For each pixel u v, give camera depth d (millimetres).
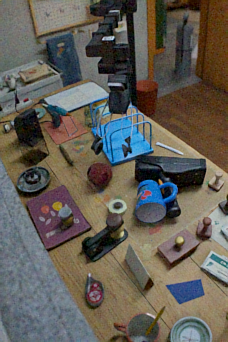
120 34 2088
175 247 689
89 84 1459
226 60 2571
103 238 711
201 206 808
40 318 329
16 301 347
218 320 560
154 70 3296
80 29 1871
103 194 880
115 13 983
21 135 1082
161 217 773
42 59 1856
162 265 682
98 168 866
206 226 703
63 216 742
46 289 360
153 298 620
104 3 1167
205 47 2775
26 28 1653
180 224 769
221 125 2340
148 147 1005
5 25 1562
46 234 767
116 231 729
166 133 1088
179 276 654
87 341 304
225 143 2154
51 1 1611
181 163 829
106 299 629
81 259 716
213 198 826
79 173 962
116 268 688
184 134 2282
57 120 1149
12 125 1191
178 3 5693
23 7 1555
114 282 660
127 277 667
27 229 438
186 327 551
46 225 790
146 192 765
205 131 2292
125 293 636
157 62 3488
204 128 2325
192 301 603
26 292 357
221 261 655
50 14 1663
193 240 698
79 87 1443
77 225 782
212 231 739
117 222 697
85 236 769
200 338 528
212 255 671
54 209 833
